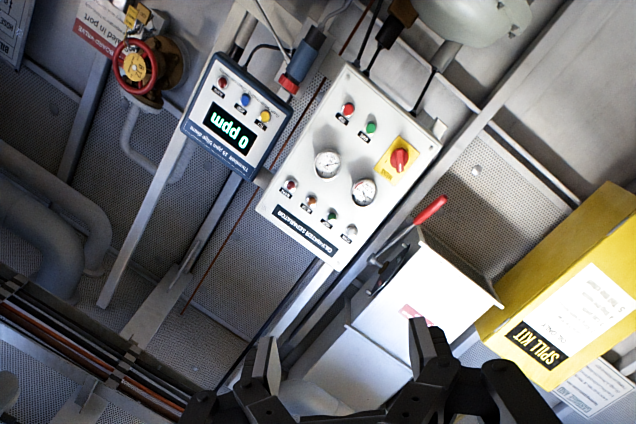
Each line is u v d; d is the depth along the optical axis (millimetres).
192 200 1817
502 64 1448
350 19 1445
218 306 2067
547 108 1493
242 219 1827
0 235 1656
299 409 1682
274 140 1227
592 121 1493
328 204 1225
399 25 1178
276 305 2018
